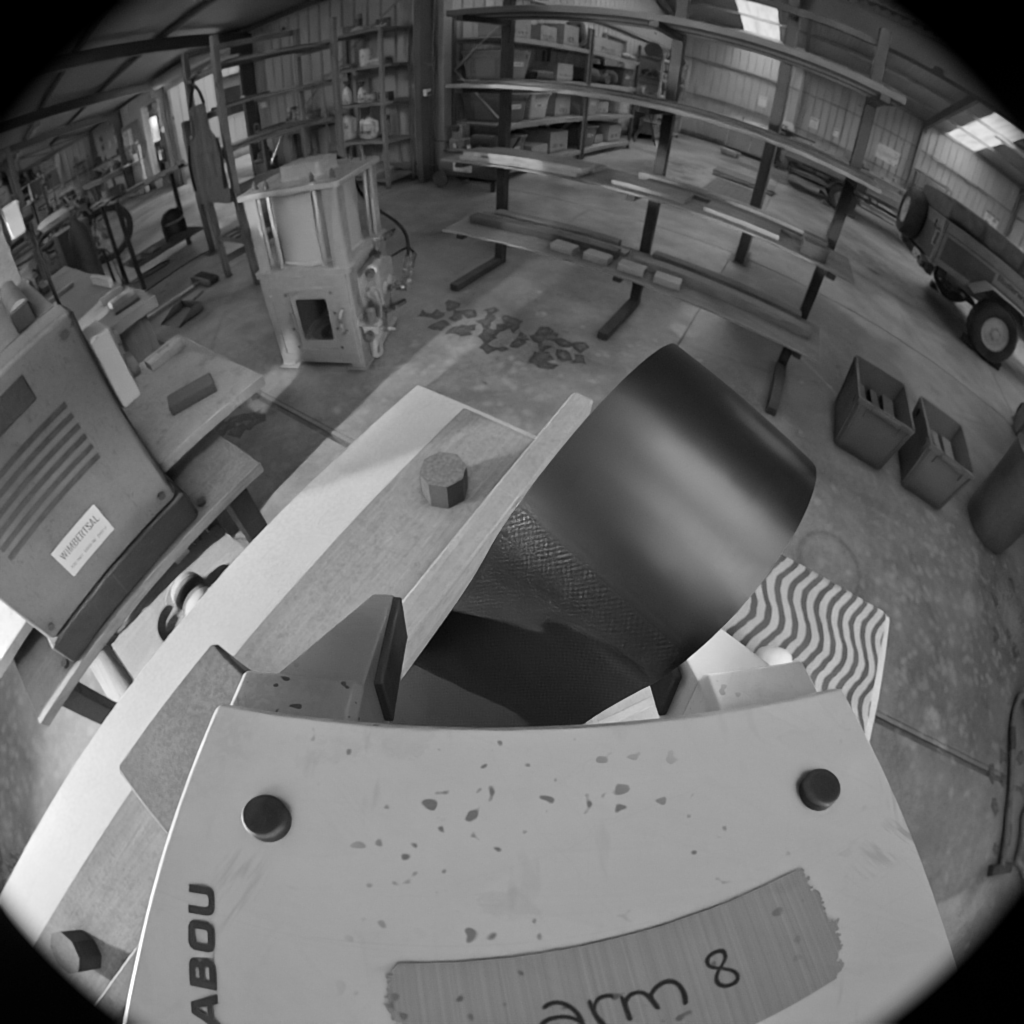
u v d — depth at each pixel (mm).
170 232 2884
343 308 1688
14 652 372
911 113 4422
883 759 996
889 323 2772
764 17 3930
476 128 3262
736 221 1460
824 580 384
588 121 5092
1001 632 1204
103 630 462
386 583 363
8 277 426
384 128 3182
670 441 71
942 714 1047
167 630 933
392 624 102
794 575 387
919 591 1350
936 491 1543
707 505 68
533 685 96
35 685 391
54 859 181
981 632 1218
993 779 840
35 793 757
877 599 1337
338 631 96
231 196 2001
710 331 2255
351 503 427
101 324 347
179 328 2248
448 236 2864
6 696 923
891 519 1557
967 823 768
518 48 3478
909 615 1292
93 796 234
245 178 4857
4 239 373
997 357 2710
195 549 1072
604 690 86
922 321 3016
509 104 1786
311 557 392
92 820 220
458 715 110
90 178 6130
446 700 110
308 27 2748
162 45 2107
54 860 180
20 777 767
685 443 71
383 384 1878
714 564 67
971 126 3122
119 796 242
